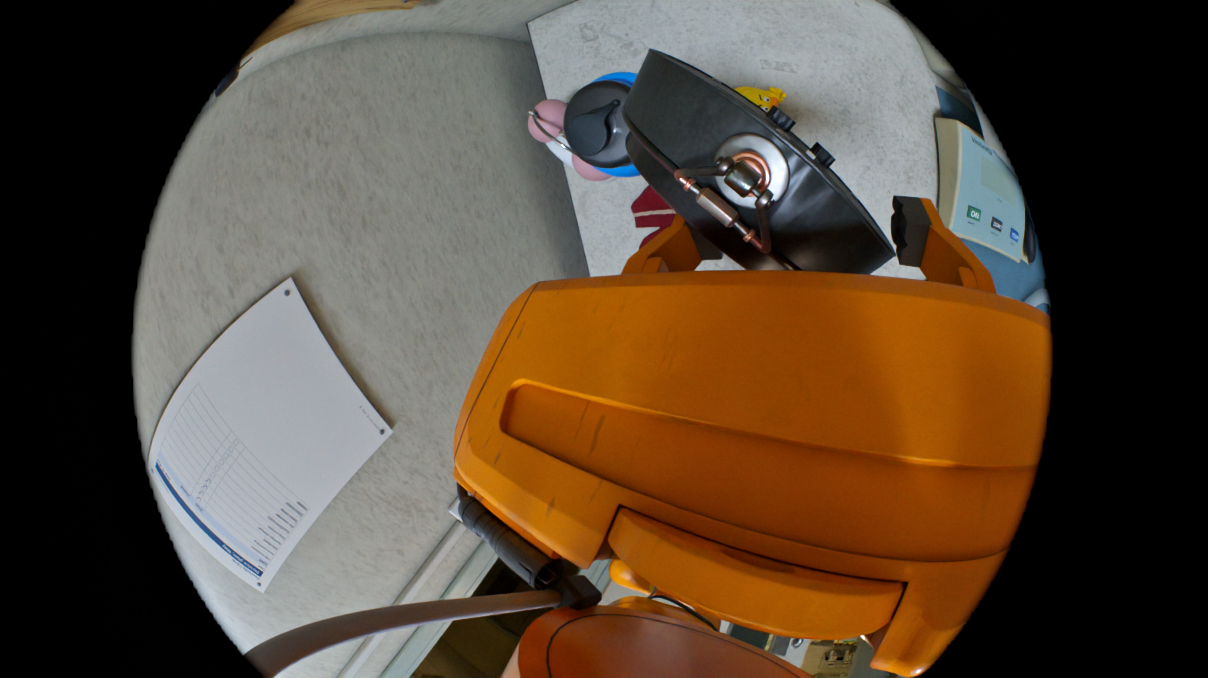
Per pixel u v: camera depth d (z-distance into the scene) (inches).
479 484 2.88
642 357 2.60
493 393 3.48
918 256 2.09
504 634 89.45
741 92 8.86
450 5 6.46
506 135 15.06
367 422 10.91
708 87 2.09
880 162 8.05
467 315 15.56
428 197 12.05
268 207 5.81
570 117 6.74
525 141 16.48
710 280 2.62
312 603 6.96
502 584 150.07
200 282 3.82
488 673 73.69
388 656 9.93
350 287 9.76
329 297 9.01
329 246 8.57
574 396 2.93
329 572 8.42
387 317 11.54
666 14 8.24
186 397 3.41
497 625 91.76
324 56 4.63
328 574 8.34
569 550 2.03
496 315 17.41
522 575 2.58
